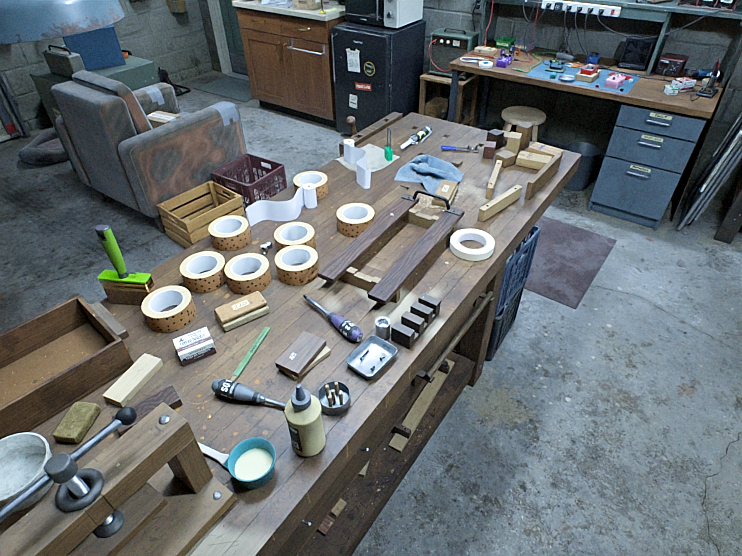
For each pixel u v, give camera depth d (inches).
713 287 99.63
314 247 53.00
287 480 33.04
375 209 59.50
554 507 65.53
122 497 25.79
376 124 79.58
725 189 123.54
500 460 70.83
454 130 77.44
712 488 67.33
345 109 150.78
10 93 155.41
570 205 124.55
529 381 81.74
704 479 68.33
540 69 115.41
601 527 63.48
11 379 39.45
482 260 51.49
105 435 24.46
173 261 51.87
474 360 76.72
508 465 70.23
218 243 52.63
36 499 31.83
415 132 76.99
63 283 102.61
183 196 112.95
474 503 66.05
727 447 72.08
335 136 158.59
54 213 123.98
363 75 139.94
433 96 157.41
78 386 37.57
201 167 116.01
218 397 38.32
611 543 61.96
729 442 72.70
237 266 49.08
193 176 115.06
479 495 66.89
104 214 123.38
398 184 64.21
